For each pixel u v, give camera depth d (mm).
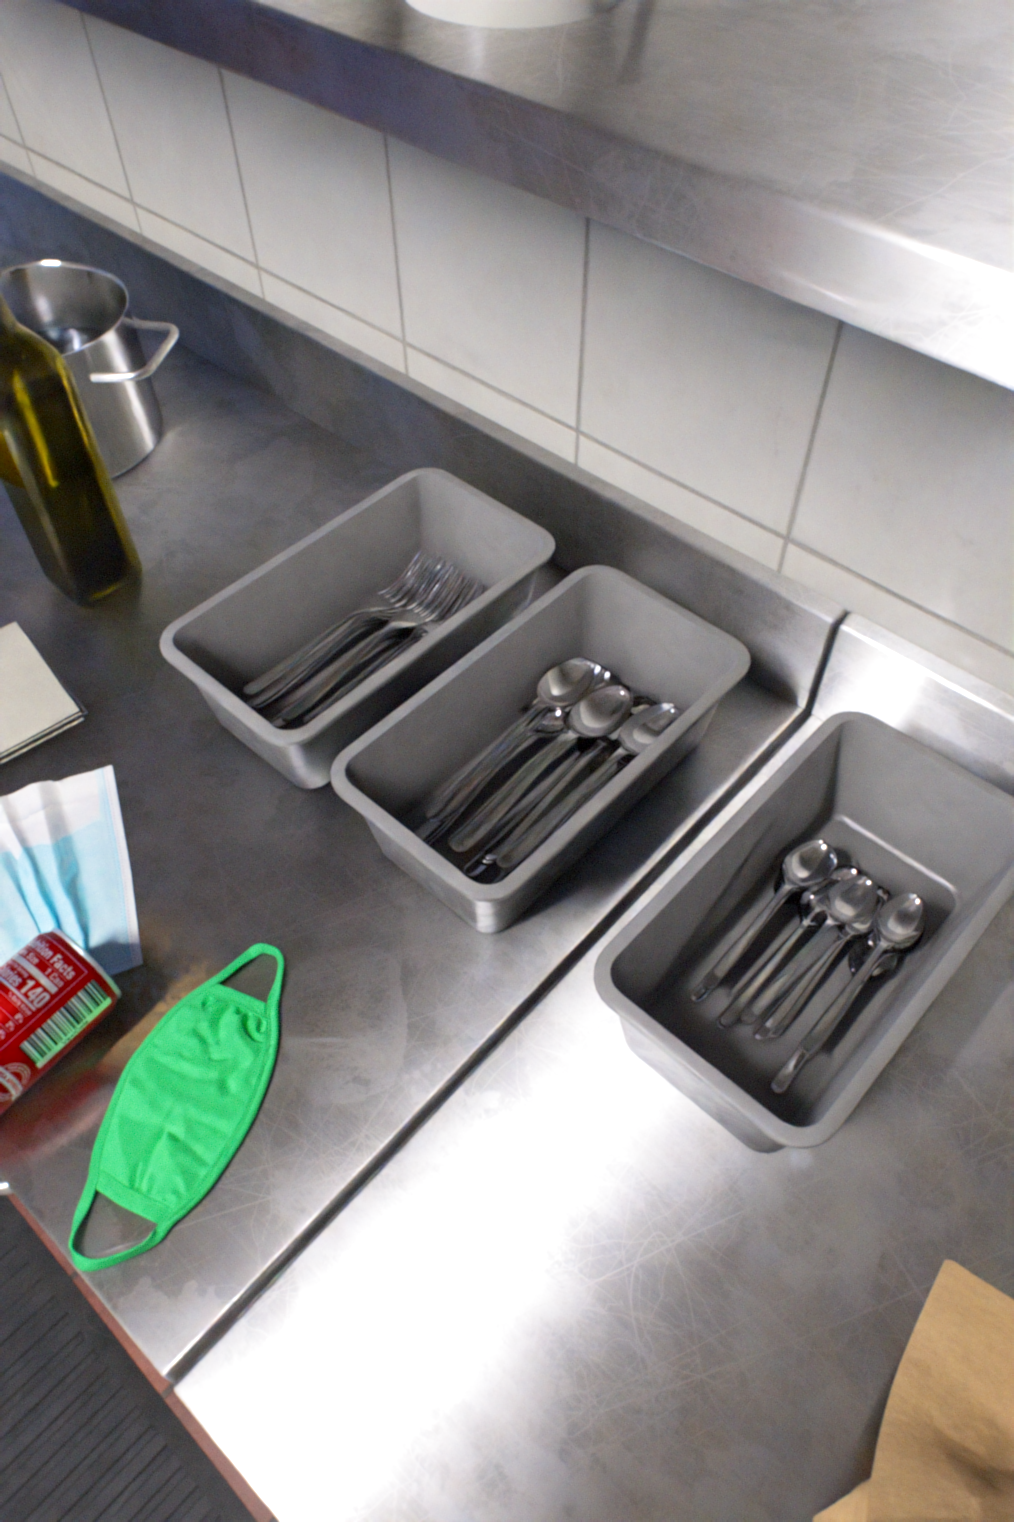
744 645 867
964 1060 686
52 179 1209
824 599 801
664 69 373
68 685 887
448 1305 601
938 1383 572
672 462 827
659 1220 628
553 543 856
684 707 851
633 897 772
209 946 739
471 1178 643
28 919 742
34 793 812
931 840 754
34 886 756
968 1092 673
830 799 791
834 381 689
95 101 1060
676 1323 594
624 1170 645
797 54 381
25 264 1040
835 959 728
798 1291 604
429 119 390
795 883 730
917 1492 513
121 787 822
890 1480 522
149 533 1003
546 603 814
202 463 1067
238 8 422
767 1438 561
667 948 689
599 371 822
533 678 844
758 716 862
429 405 958
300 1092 675
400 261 900
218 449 1081
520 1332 592
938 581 728
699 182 332
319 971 727
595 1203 634
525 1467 554
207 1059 680
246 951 734
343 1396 574
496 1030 701
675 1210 631
